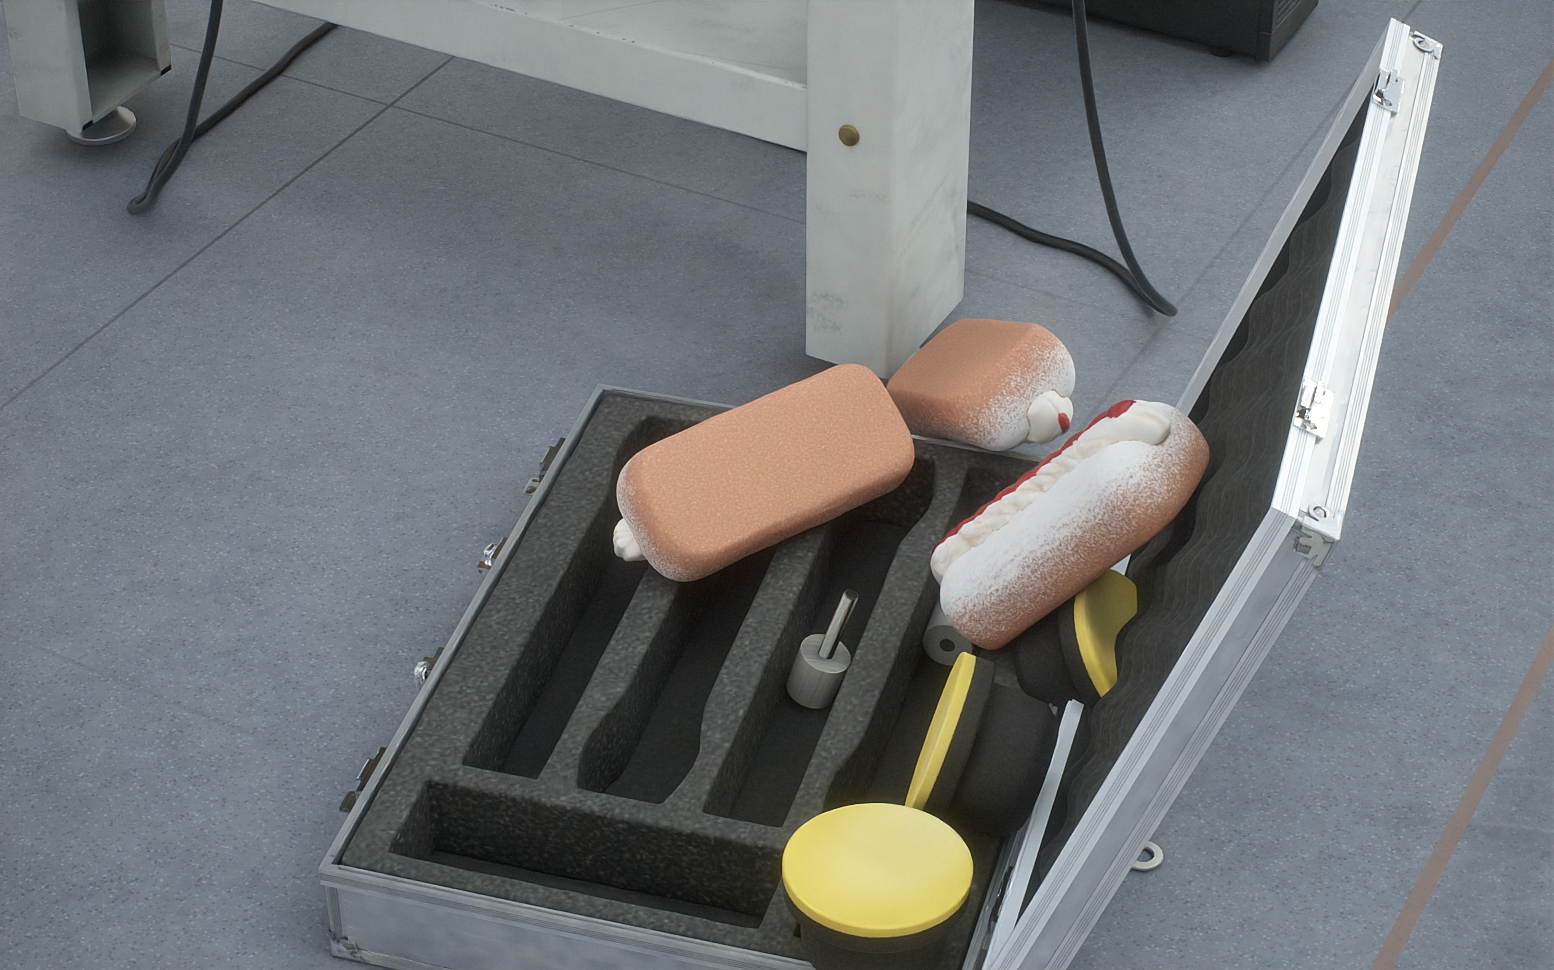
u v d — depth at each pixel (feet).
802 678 4.978
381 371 5.862
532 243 6.239
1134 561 5.039
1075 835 4.038
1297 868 4.761
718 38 5.573
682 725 4.984
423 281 6.122
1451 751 4.985
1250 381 4.719
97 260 6.186
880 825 4.323
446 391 5.809
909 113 5.410
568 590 5.106
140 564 5.370
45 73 6.378
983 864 4.505
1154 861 4.764
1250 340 4.983
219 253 6.207
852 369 5.182
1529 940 4.628
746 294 6.087
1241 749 4.989
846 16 5.291
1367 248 4.160
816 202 5.544
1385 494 5.559
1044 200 6.386
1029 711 4.465
